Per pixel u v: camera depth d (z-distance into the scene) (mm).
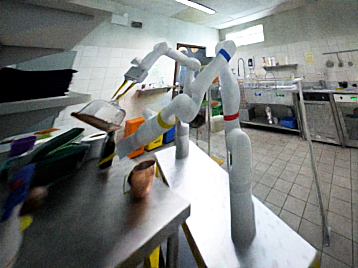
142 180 565
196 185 779
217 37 5580
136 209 511
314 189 1623
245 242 491
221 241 506
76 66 2469
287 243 487
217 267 436
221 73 707
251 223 519
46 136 1382
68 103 391
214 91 4789
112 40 2964
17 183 308
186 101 504
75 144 829
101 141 911
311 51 3619
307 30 3804
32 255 380
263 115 3923
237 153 574
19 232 319
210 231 542
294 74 3721
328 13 3609
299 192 1599
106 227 451
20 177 319
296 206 1436
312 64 3536
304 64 3642
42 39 783
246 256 459
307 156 2242
